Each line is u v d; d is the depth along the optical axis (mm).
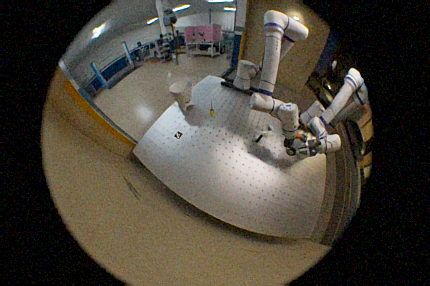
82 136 254
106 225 84
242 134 667
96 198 131
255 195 466
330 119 234
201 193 492
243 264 141
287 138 403
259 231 340
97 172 236
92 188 143
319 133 320
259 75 681
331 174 882
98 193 157
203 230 429
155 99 2069
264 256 186
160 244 167
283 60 1785
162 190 759
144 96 2202
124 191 327
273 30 168
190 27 2497
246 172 539
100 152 385
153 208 390
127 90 2620
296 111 288
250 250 271
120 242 70
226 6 2026
